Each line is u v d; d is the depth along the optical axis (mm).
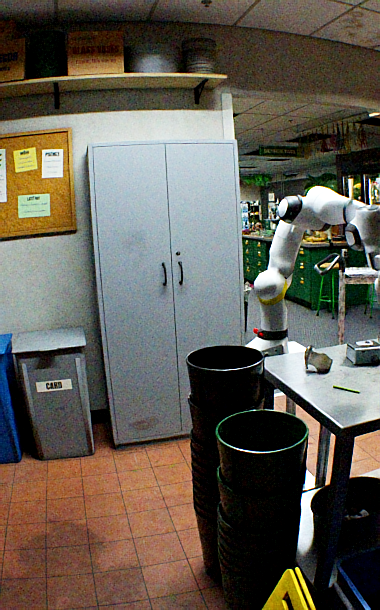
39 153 2593
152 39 2610
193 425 1439
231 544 1158
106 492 2203
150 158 2370
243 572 1152
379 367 1423
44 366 2397
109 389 2567
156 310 2544
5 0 1955
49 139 2590
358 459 2327
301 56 2867
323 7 2303
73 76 2300
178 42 2654
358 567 1130
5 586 1465
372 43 2856
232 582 1195
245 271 8148
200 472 1434
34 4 2089
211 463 1390
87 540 1810
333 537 1159
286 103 5208
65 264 2782
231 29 2712
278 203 17131
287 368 1494
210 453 1384
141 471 2405
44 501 2106
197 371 1345
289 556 1166
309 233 7463
